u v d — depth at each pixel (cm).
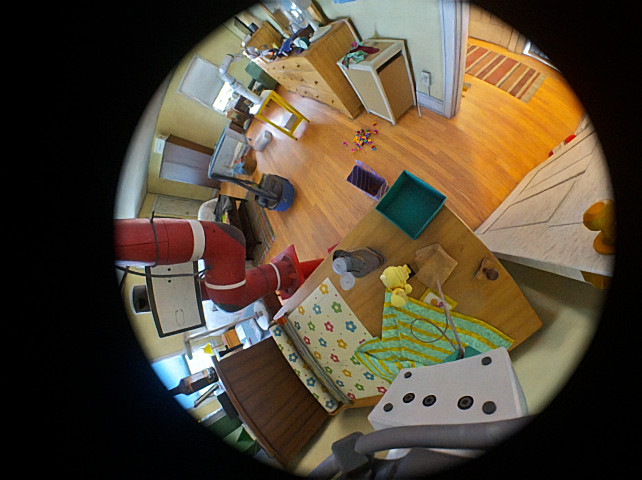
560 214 18.2
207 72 139.9
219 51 121.2
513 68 60.0
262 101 109.8
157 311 16.3
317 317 44.7
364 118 128.9
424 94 90.0
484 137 82.4
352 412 37.7
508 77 64.7
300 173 162.7
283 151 186.1
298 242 156.3
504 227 46.3
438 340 28.3
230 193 291.3
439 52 47.0
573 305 14.5
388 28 47.3
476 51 74.1
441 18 26.3
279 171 184.8
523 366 16.1
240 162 199.4
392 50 53.7
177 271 23.4
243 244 37.3
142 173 132.9
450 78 58.5
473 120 85.3
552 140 55.1
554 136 53.6
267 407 28.0
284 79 142.0
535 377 11.9
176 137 180.5
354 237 40.0
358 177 102.1
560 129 49.6
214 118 234.9
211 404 90.7
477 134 84.8
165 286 19.6
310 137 161.5
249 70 192.1
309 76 91.0
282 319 49.1
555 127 51.8
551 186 28.6
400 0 25.9
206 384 21.4
